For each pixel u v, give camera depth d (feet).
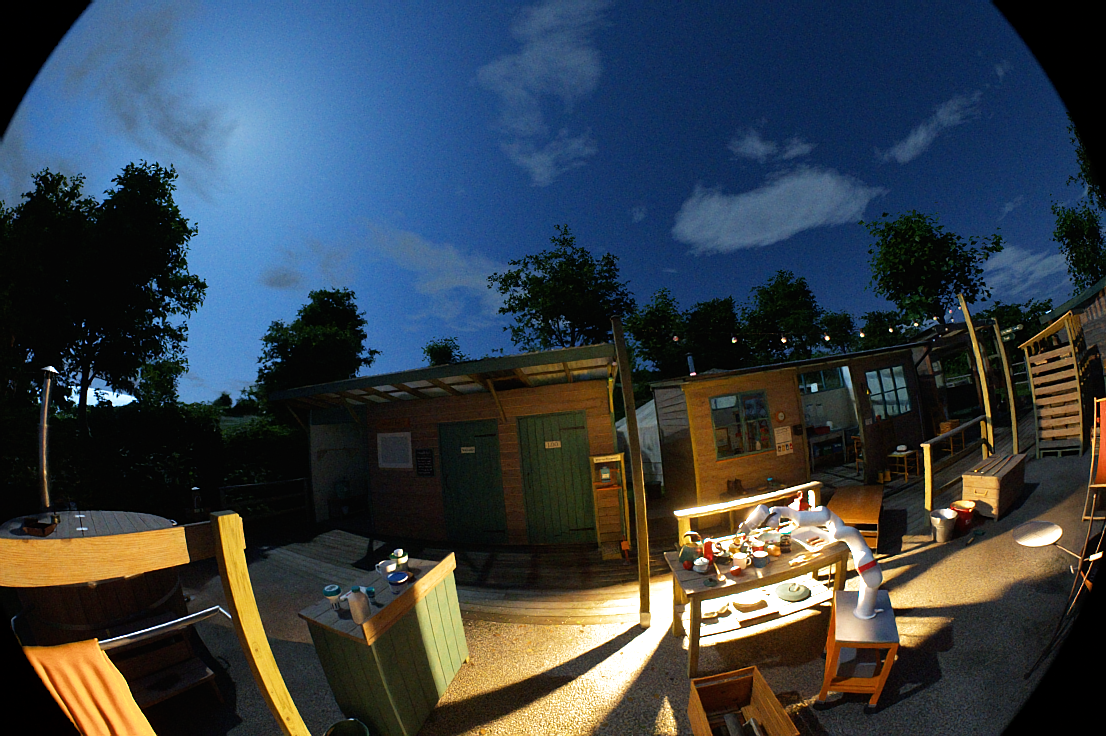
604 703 3.386
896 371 11.426
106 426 5.221
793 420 11.481
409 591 3.854
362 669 2.628
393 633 3.185
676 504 15.444
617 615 6.385
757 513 3.956
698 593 3.908
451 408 14.606
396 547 12.172
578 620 6.395
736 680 2.730
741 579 3.888
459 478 13.848
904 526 5.159
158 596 2.215
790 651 3.267
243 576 1.576
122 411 6.282
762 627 4.334
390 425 14.990
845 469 13.114
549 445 13.397
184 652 1.728
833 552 3.522
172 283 20.089
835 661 1.889
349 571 9.022
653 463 22.071
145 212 12.641
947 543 3.115
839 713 1.358
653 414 24.431
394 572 4.655
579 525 12.460
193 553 1.291
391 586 4.039
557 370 13.187
